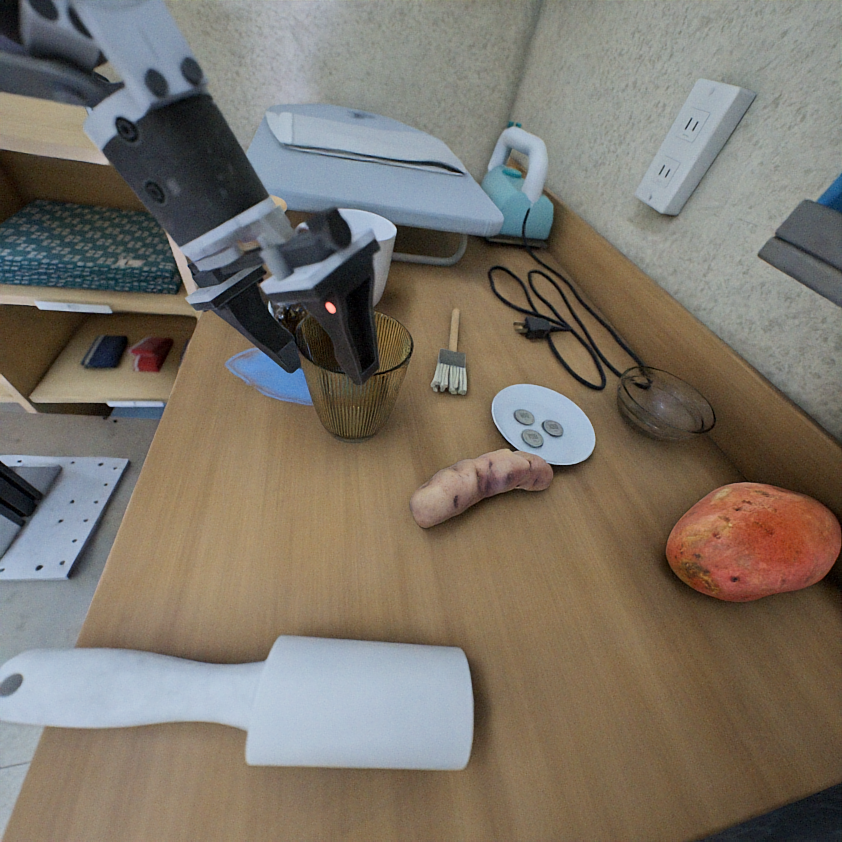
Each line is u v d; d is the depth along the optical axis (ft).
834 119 1.051
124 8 0.407
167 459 0.893
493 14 2.457
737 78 1.296
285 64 2.469
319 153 1.736
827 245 0.578
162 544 0.764
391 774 0.600
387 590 0.790
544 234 2.219
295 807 0.556
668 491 1.148
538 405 1.286
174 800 0.537
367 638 0.722
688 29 1.465
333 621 0.731
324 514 0.877
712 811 0.648
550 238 2.328
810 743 0.751
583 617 0.833
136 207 2.919
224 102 2.561
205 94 0.502
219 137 0.514
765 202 1.222
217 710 0.530
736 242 1.312
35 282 2.255
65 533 1.827
